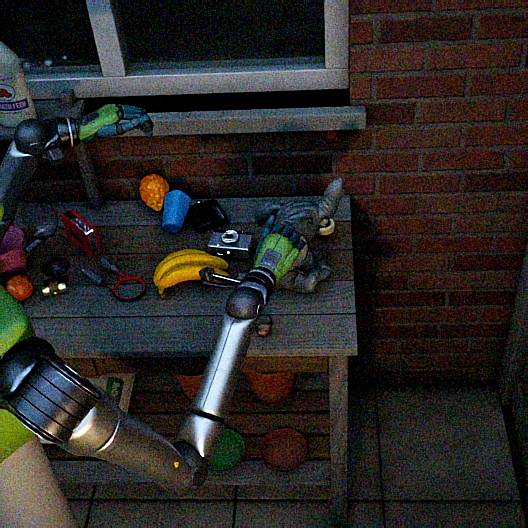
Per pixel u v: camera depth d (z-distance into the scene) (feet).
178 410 8.025
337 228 6.789
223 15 11.280
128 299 6.272
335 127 6.555
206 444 4.795
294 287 6.191
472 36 6.074
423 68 6.278
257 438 7.718
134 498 8.168
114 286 6.390
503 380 8.586
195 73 6.703
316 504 7.985
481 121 6.591
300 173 7.037
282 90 6.767
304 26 11.104
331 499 8.015
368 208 7.278
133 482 7.466
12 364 3.955
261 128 6.592
